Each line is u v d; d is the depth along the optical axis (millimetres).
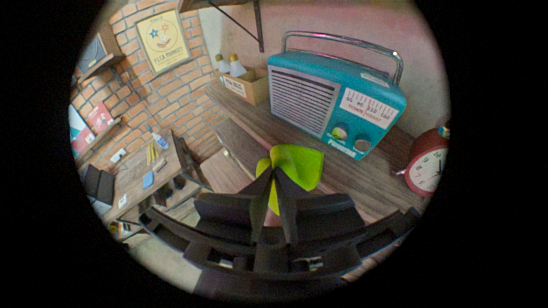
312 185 133
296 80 148
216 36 572
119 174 441
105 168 379
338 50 209
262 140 203
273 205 144
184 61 671
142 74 505
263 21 310
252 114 255
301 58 143
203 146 1159
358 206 90
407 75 107
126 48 348
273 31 310
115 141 454
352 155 138
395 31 90
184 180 777
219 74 339
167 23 461
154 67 539
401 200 64
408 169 67
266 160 196
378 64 152
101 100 314
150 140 695
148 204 549
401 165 101
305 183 132
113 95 381
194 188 728
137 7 273
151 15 356
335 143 154
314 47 252
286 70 150
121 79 397
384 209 70
